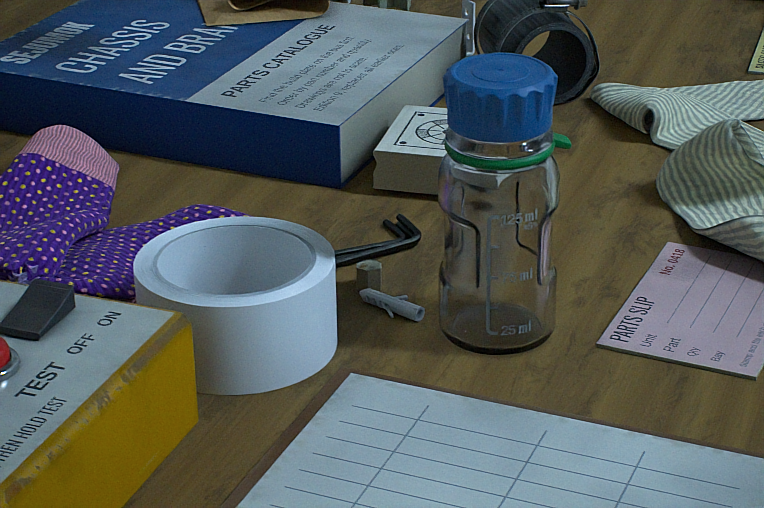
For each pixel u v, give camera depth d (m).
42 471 0.657
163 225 0.962
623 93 1.130
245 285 0.889
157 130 1.070
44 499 0.661
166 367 0.746
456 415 0.789
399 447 0.765
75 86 1.083
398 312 0.884
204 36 1.161
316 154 1.029
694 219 0.971
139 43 1.150
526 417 0.787
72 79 1.089
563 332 0.869
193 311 0.799
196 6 1.220
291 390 0.821
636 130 1.112
